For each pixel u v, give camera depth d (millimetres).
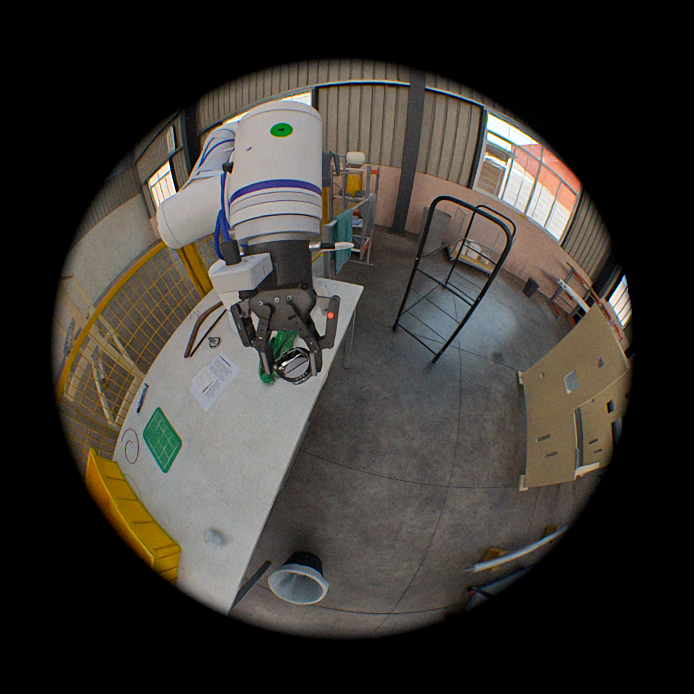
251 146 80
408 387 1414
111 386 1148
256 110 53
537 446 854
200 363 615
